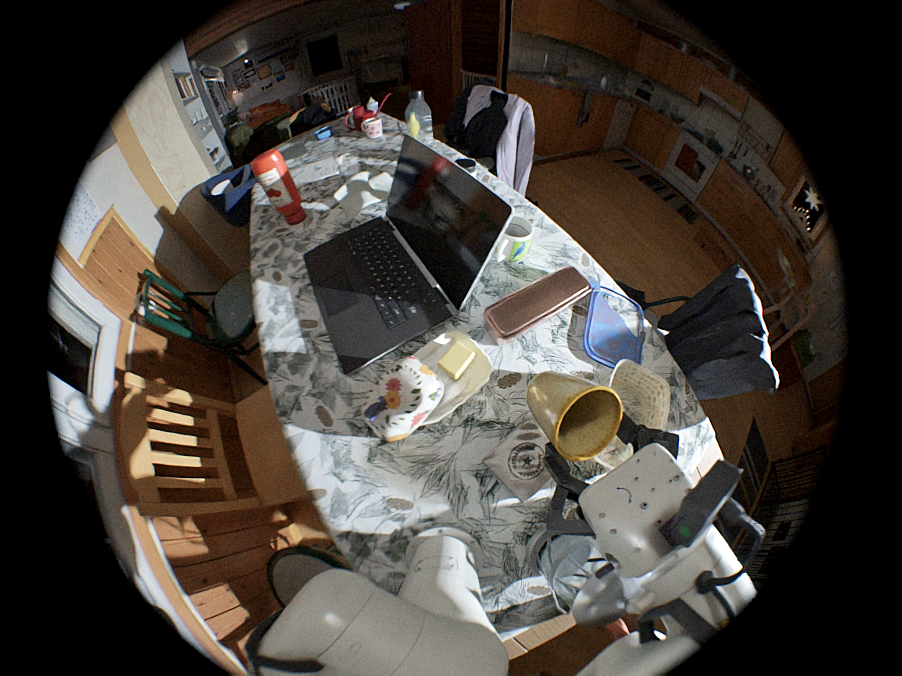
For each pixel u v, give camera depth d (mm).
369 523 348
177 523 313
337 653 56
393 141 871
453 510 361
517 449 375
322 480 375
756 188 1008
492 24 1457
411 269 538
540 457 367
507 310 462
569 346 475
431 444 408
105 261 294
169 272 811
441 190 424
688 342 604
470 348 465
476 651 78
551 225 612
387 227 599
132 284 491
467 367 457
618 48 1029
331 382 455
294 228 649
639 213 1810
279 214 692
